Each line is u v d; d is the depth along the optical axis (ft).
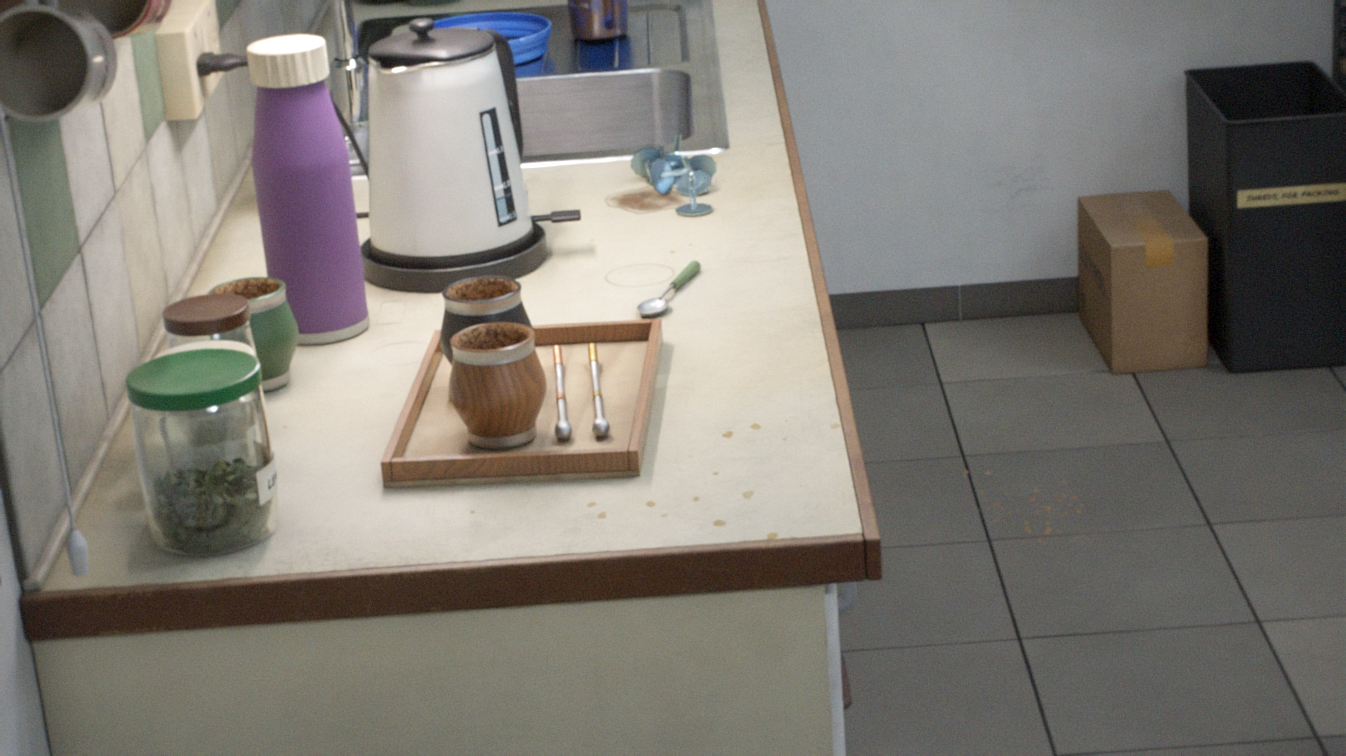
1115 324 14.982
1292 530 12.961
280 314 7.256
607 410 6.967
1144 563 12.728
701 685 6.298
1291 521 13.061
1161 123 15.713
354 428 7.018
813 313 7.621
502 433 6.725
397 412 7.107
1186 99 15.517
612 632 6.242
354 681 6.276
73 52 6.115
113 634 6.176
